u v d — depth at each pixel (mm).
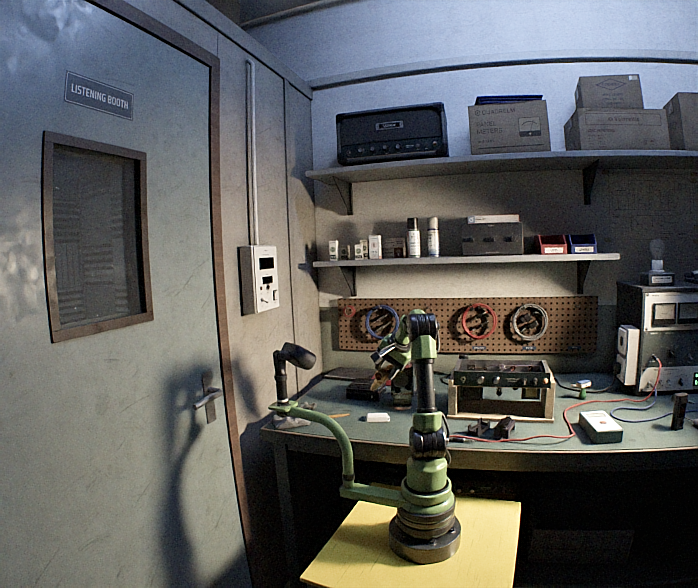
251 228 1407
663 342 1205
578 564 1244
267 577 1395
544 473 1686
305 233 1839
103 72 773
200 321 1131
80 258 2500
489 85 1629
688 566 1046
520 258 1441
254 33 1976
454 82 1677
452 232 1747
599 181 1517
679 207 1402
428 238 1649
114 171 2351
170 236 1016
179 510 985
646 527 1343
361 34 1791
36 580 557
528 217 1633
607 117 1259
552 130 1561
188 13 1031
